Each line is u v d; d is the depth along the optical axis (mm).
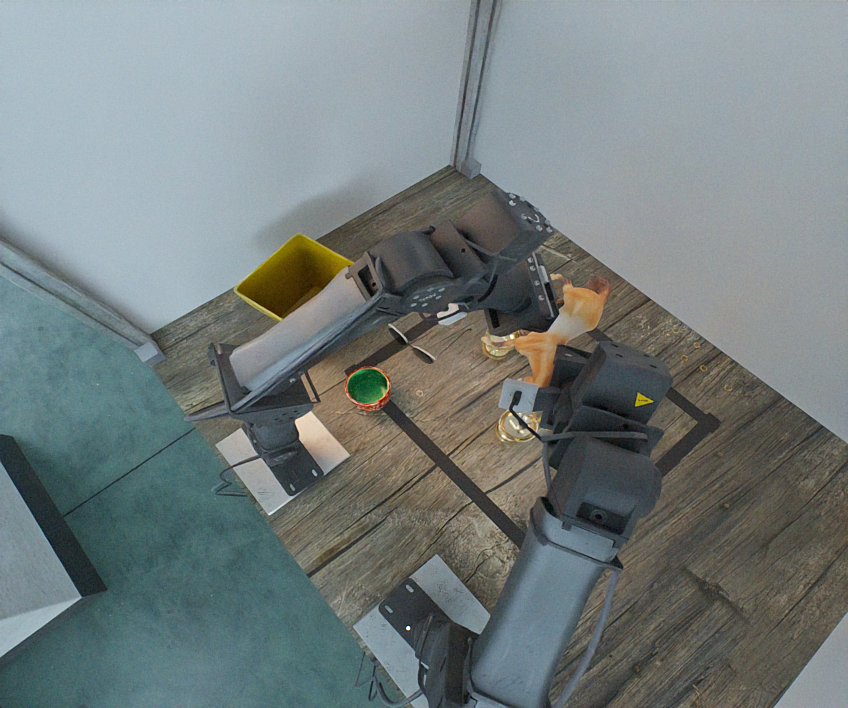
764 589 777
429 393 927
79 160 607
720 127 678
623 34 693
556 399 490
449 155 1171
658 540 810
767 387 936
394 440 885
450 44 866
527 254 409
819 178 626
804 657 735
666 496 842
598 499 329
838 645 721
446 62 897
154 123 631
